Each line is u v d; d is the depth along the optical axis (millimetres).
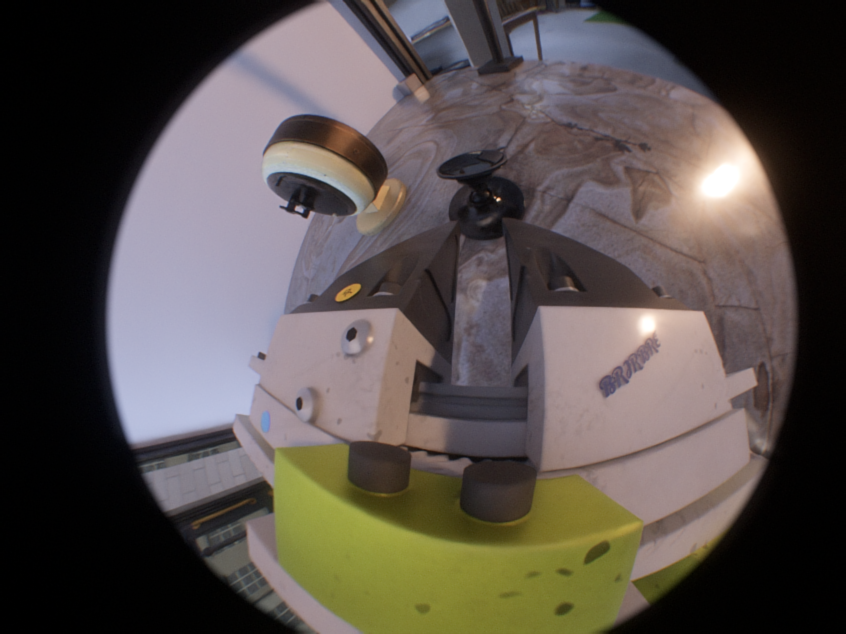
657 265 59
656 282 61
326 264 208
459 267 118
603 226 76
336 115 147
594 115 60
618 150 59
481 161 80
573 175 81
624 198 66
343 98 126
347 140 60
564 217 88
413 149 147
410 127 157
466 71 119
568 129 75
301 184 66
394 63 108
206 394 161
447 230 61
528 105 87
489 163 76
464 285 117
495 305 108
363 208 120
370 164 84
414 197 139
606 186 71
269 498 361
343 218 197
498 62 81
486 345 110
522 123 93
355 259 172
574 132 73
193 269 94
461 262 118
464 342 116
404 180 148
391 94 170
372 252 159
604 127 59
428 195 132
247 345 263
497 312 107
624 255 71
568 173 82
